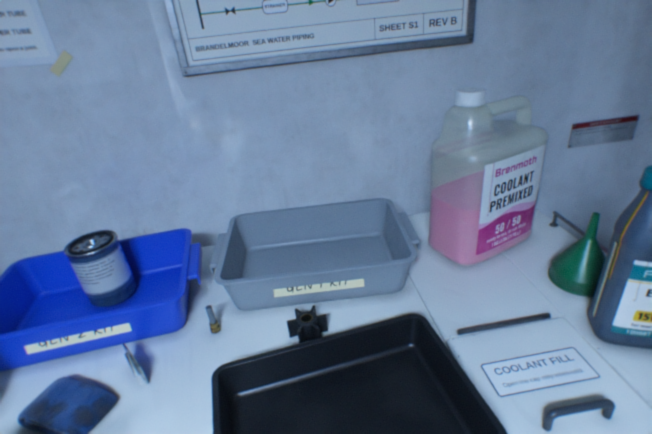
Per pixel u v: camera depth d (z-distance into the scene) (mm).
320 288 626
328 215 793
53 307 698
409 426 452
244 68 770
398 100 855
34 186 827
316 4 739
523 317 575
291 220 792
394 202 973
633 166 1026
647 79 916
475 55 833
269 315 638
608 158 1003
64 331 562
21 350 564
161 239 750
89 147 806
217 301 680
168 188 872
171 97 785
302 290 625
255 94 806
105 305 673
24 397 540
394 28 779
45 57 720
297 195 926
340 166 908
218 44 747
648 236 446
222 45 749
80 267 633
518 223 709
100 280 649
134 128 802
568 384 482
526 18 813
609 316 512
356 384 507
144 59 746
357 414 470
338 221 799
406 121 880
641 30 860
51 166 813
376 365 530
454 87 859
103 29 714
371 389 498
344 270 602
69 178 830
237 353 575
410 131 892
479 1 784
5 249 883
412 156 922
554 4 808
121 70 749
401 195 966
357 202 788
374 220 803
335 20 757
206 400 510
